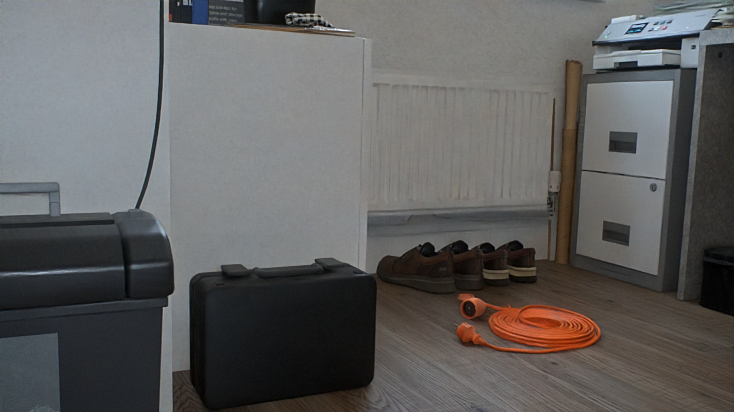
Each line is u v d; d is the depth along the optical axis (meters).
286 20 1.509
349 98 1.429
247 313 1.173
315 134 1.407
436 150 2.189
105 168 0.965
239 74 1.325
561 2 2.426
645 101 2.113
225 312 1.156
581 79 2.510
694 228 1.962
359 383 1.286
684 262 1.973
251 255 1.382
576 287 2.116
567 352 1.521
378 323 1.694
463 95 2.211
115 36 0.949
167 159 1.000
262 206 1.379
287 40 1.357
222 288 1.150
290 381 1.224
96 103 0.949
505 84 2.270
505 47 2.349
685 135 2.037
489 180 2.300
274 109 1.363
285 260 1.415
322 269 1.243
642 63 2.111
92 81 0.944
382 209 2.133
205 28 1.286
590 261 2.347
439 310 1.823
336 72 1.410
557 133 2.469
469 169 2.255
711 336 1.665
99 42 0.941
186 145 1.299
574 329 1.622
